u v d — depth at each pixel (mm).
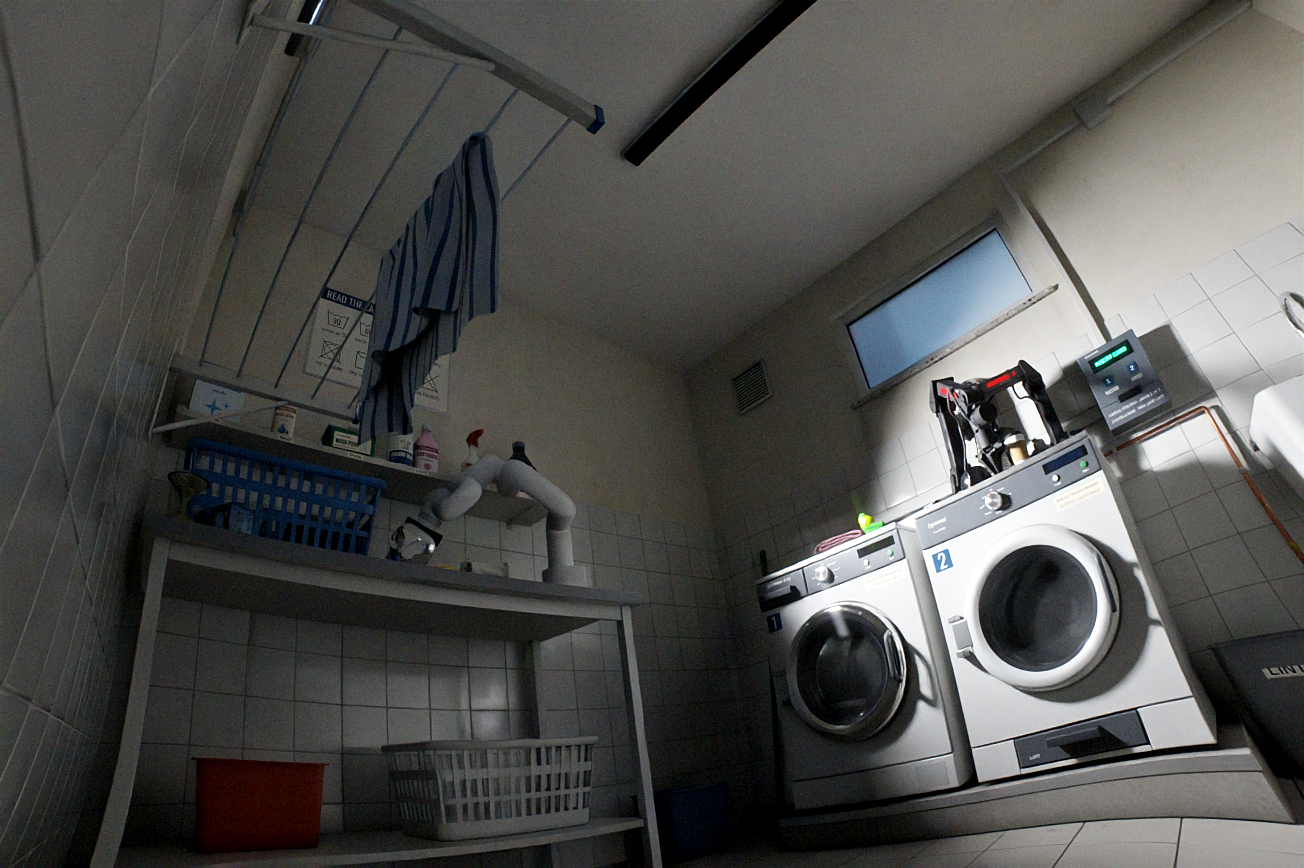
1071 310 2120
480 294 694
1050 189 2263
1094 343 2018
